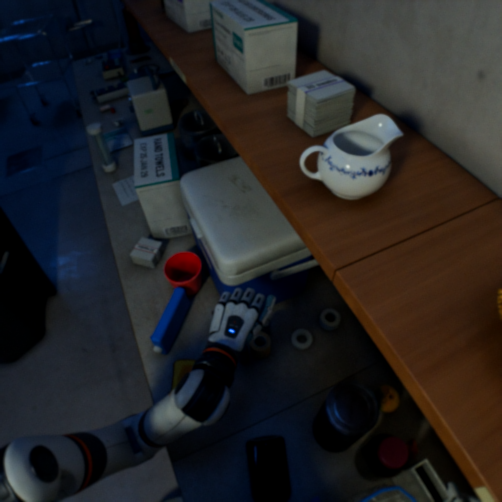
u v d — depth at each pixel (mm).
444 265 378
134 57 2155
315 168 492
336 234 414
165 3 939
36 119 3533
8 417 1653
